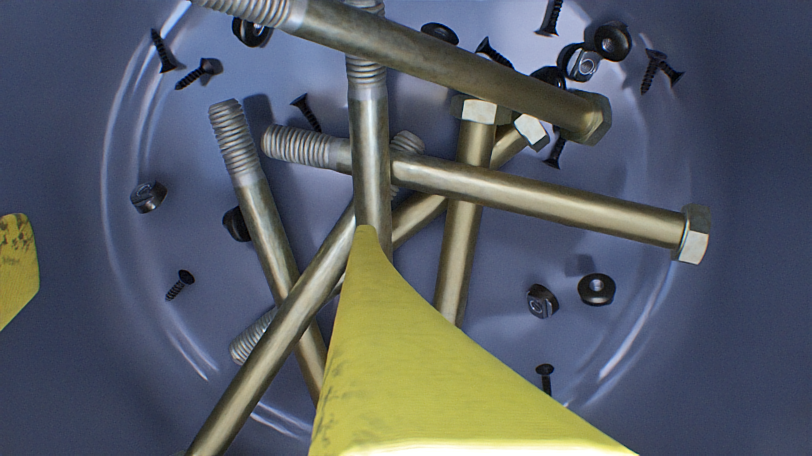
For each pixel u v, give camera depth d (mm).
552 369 249
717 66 205
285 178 241
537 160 238
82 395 218
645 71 214
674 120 230
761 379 198
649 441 230
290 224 246
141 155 239
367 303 62
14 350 197
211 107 209
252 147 216
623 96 231
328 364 55
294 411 267
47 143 209
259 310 255
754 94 193
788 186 190
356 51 163
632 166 238
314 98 233
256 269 251
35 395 200
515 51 228
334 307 254
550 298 239
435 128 236
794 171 186
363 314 59
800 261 188
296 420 267
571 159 238
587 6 223
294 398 265
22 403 194
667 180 238
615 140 236
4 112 184
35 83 192
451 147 237
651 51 210
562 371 260
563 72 230
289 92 233
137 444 228
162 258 250
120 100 229
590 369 259
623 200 197
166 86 232
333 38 157
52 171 216
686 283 241
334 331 61
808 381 180
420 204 229
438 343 53
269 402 265
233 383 218
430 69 175
